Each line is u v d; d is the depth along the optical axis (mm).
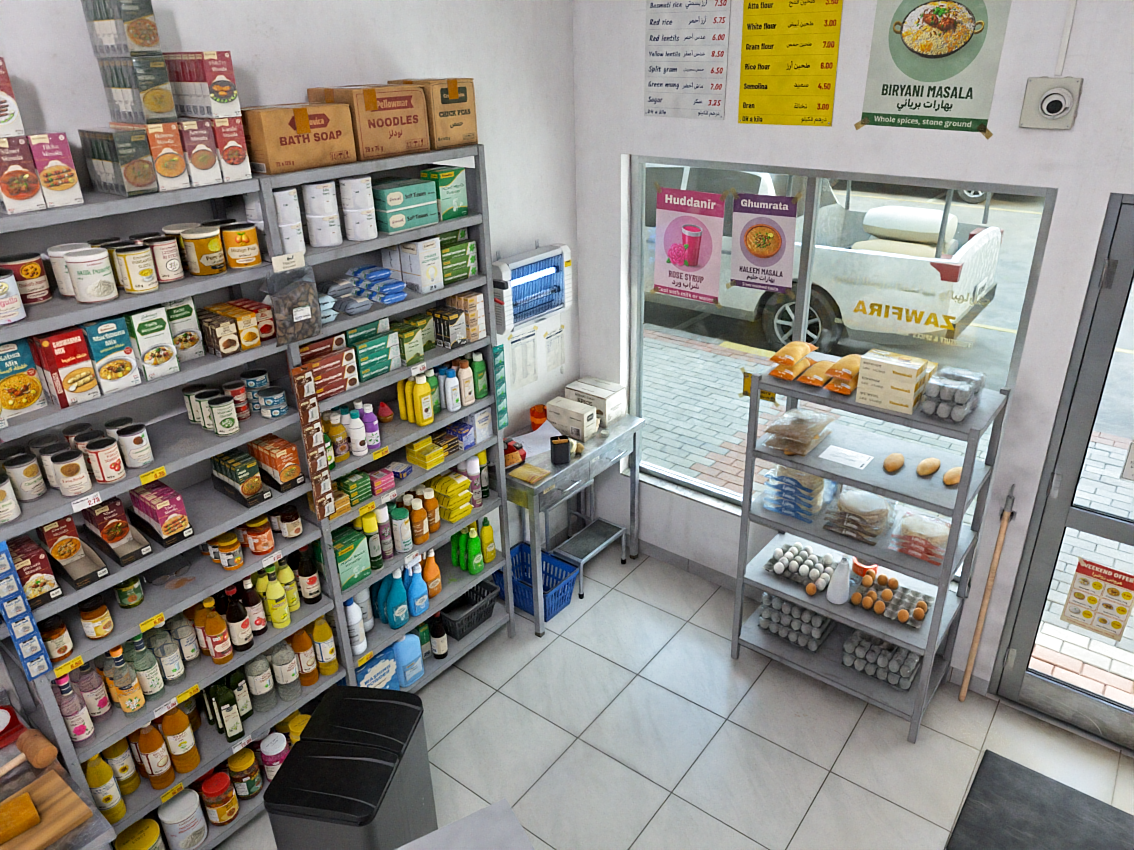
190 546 2423
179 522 2389
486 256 3116
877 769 3146
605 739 3311
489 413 3378
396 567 3143
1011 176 2760
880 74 2910
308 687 2968
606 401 3980
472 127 2931
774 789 3073
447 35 3109
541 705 3488
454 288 3027
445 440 3258
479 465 3476
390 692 2671
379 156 2645
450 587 3498
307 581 2861
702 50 3298
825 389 3059
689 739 3301
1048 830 2881
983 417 2809
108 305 2074
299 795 2313
